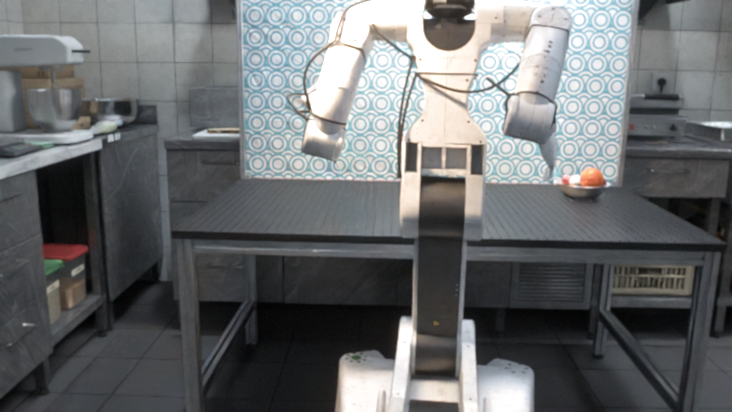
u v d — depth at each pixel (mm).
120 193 2916
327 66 1495
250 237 1785
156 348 2721
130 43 3294
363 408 1548
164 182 3447
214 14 3252
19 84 2526
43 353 2247
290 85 2540
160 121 3377
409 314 3138
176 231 1791
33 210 2168
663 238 1774
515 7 1467
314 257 2793
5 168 1976
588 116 2510
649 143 2724
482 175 1485
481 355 2700
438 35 1492
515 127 1329
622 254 1755
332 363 2611
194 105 2965
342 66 1482
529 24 1460
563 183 2367
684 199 3170
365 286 2815
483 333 2924
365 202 2192
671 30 3209
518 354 2712
